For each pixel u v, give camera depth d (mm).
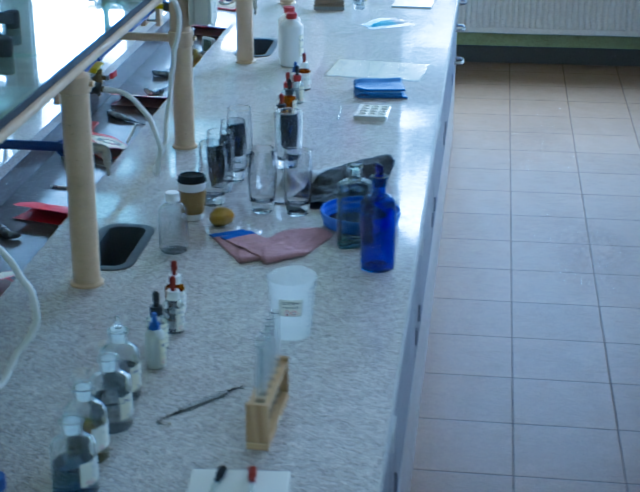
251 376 2469
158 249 3035
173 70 3394
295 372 2484
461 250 5410
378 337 2620
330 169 3442
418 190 3401
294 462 2192
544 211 5821
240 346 2583
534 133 6860
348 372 2484
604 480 3826
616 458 3936
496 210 5832
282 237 3095
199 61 4598
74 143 2723
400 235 3117
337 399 2388
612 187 6106
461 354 4554
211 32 5436
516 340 4654
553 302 4947
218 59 4624
